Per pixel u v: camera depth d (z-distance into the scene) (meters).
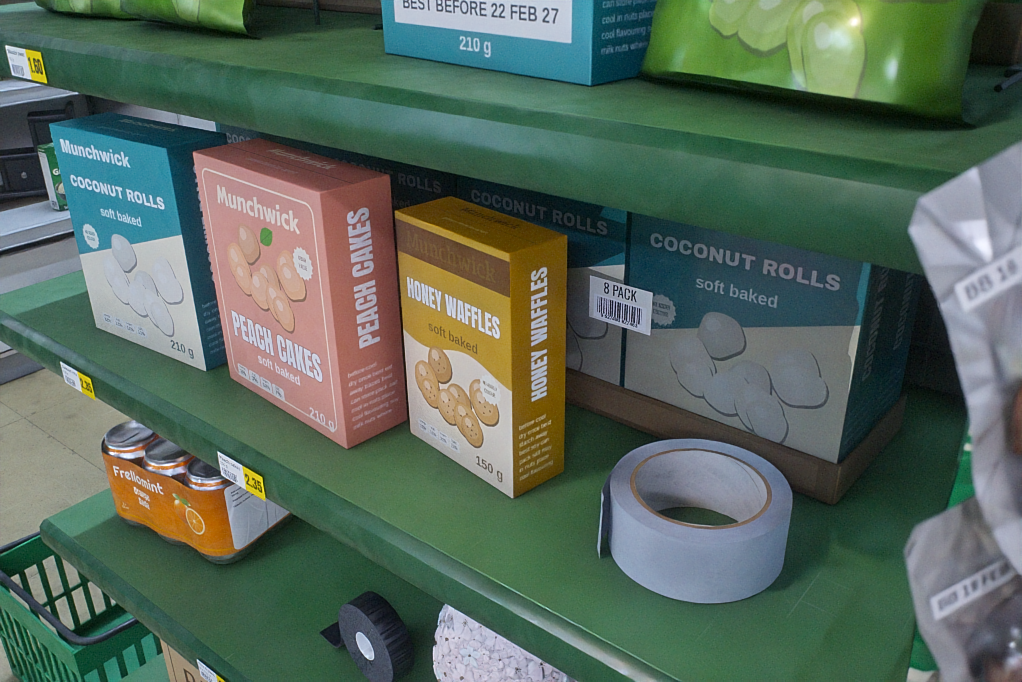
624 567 0.552
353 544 0.620
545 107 0.407
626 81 0.463
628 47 0.460
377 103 0.455
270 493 0.671
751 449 0.637
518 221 0.599
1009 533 0.177
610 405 0.710
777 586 0.541
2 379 2.361
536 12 0.459
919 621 0.196
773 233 0.343
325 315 0.641
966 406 0.728
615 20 0.447
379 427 0.700
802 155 0.330
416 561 0.579
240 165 0.661
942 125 0.365
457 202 0.639
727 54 0.398
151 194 0.748
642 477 0.583
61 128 0.791
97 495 1.122
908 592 0.534
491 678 0.657
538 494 0.628
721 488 0.598
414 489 0.635
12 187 2.485
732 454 0.588
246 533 0.993
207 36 0.649
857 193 0.317
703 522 0.597
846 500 0.617
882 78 0.351
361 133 0.468
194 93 0.552
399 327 0.684
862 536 0.582
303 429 0.710
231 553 0.988
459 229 0.586
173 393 0.766
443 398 0.651
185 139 0.738
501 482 0.627
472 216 0.610
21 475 1.982
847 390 0.579
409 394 0.686
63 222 2.342
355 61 0.534
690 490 0.607
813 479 0.612
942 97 0.350
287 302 0.673
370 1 0.757
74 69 0.635
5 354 2.340
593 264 0.678
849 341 0.567
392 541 0.592
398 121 0.448
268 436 0.702
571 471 0.653
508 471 0.617
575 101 0.418
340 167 0.652
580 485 0.637
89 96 2.779
